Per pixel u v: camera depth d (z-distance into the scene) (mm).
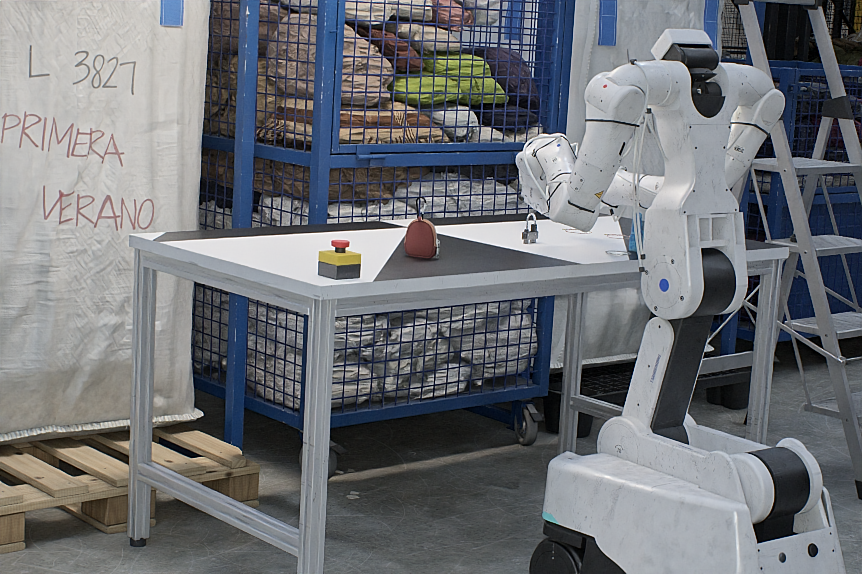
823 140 5439
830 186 6583
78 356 4383
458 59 4890
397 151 4786
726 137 3734
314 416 3536
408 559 4187
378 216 4795
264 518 3752
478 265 3870
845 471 5258
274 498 4633
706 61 3714
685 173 3696
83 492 4175
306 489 3583
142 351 4074
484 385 5269
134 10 4388
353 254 3576
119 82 4382
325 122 4600
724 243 3746
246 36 4576
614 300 5645
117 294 4411
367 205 4755
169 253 3917
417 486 4828
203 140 5053
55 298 4279
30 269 4243
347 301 3538
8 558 4029
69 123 4296
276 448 5149
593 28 5445
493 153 5032
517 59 5104
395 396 4951
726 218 3748
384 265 3791
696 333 3778
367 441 5292
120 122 4393
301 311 3546
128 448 4534
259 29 4874
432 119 4955
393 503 4650
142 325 4061
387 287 3592
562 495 3755
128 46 4390
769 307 4512
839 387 4988
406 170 4854
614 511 3654
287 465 4968
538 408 5863
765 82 3815
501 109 5081
